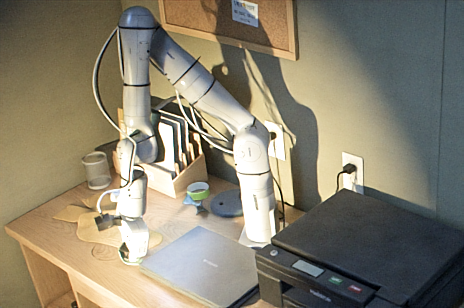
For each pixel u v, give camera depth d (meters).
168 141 2.094
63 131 2.115
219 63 2.011
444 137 1.697
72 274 1.860
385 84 1.716
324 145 1.938
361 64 1.725
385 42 1.652
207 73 1.701
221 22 1.909
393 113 1.747
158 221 2.045
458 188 1.752
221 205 2.087
